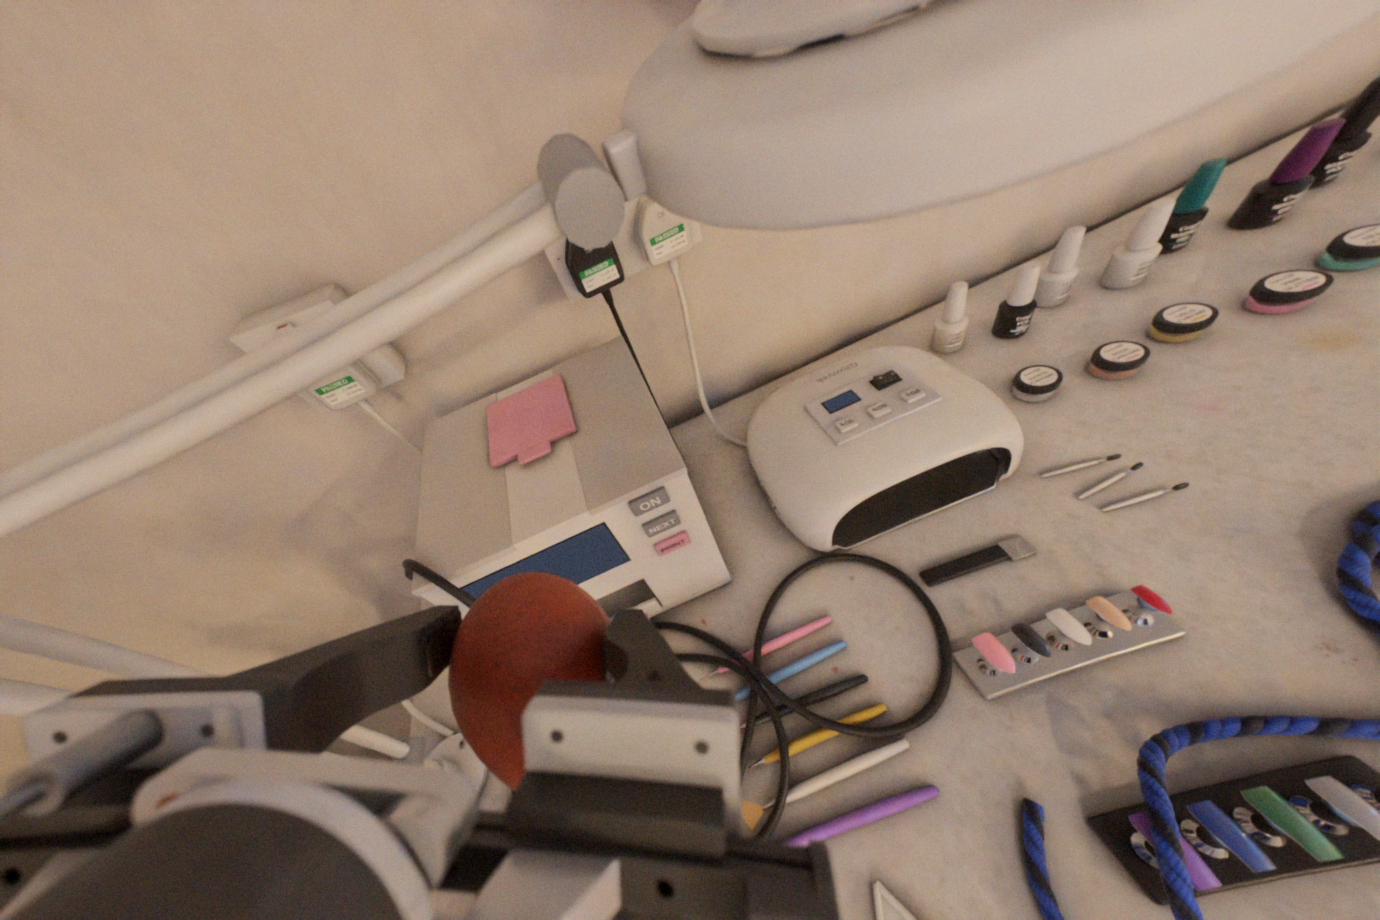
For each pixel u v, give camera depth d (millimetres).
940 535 462
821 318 640
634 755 96
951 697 384
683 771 95
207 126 377
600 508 358
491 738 152
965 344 597
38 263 408
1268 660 359
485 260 152
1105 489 449
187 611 668
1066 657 376
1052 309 591
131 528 568
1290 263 540
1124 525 427
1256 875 305
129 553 588
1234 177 632
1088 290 592
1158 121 101
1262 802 295
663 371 622
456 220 447
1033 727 363
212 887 67
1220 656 364
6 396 460
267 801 76
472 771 452
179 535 589
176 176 390
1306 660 356
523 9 377
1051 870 324
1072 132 101
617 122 434
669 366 619
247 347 439
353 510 631
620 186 159
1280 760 332
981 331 602
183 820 75
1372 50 632
